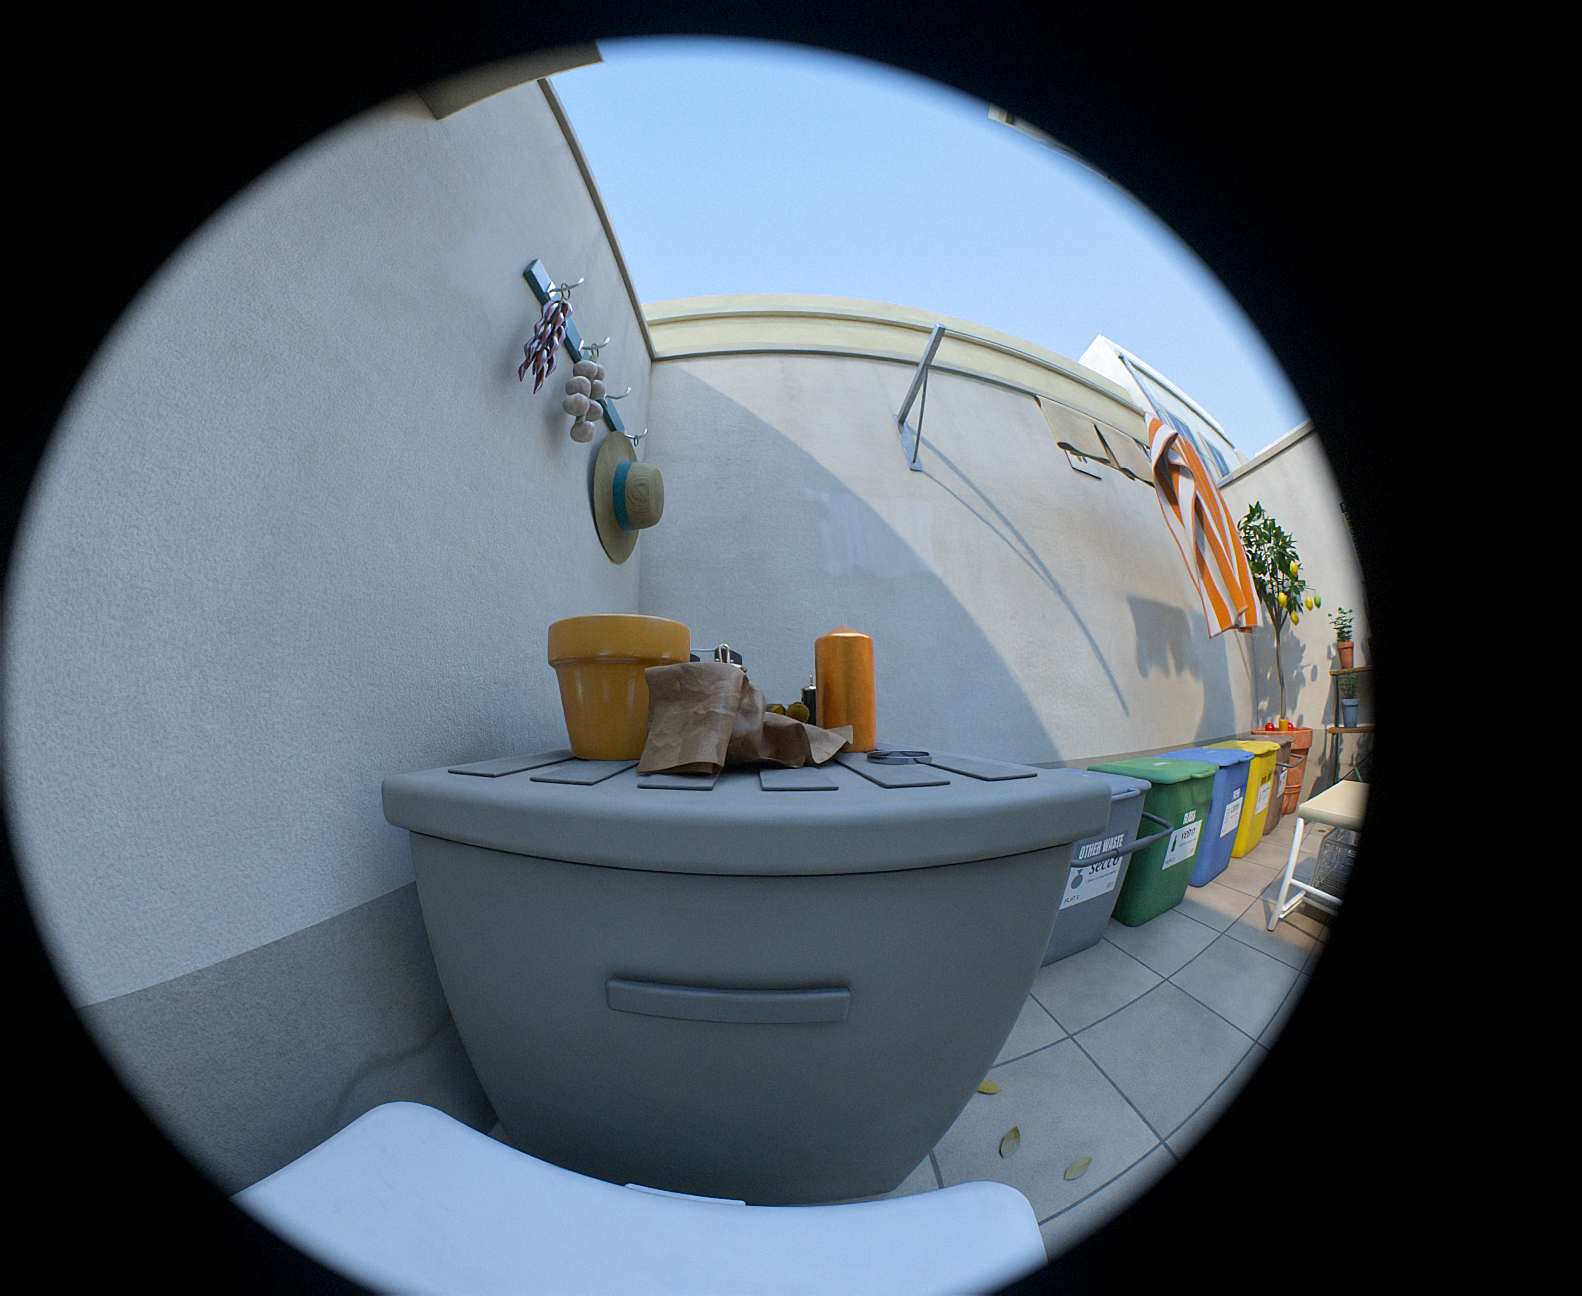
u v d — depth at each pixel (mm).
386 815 210
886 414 1000
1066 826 144
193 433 60
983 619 936
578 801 193
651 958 190
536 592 538
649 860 181
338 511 204
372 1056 164
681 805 186
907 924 169
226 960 86
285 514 157
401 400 230
